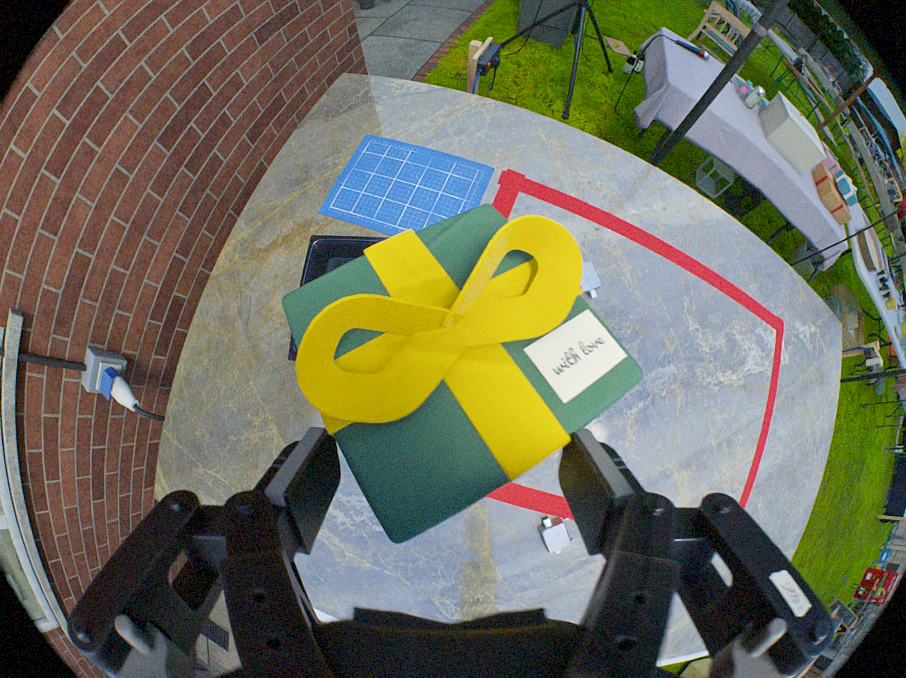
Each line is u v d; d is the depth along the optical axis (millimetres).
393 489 90
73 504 402
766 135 734
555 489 557
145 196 575
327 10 778
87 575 353
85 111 234
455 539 541
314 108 679
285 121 1001
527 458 94
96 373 517
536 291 116
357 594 516
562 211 638
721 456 564
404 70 1597
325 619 503
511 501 553
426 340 109
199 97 574
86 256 436
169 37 330
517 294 121
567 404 102
